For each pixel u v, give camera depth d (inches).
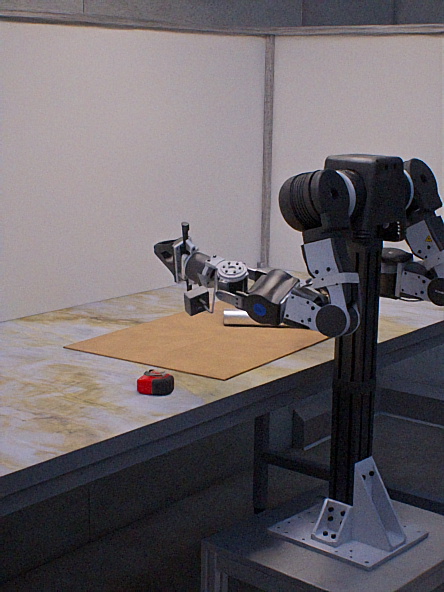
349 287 73.22
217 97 118.47
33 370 82.80
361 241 78.43
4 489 61.35
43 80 98.47
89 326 97.55
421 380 172.77
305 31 120.17
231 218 123.67
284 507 90.26
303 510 89.70
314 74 121.24
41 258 101.50
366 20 158.85
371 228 76.55
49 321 99.24
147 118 110.13
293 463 129.75
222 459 145.14
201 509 135.91
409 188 80.49
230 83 119.90
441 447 160.36
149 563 120.64
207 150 118.46
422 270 82.65
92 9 113.66
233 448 146.89
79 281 105.90
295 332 95.92
